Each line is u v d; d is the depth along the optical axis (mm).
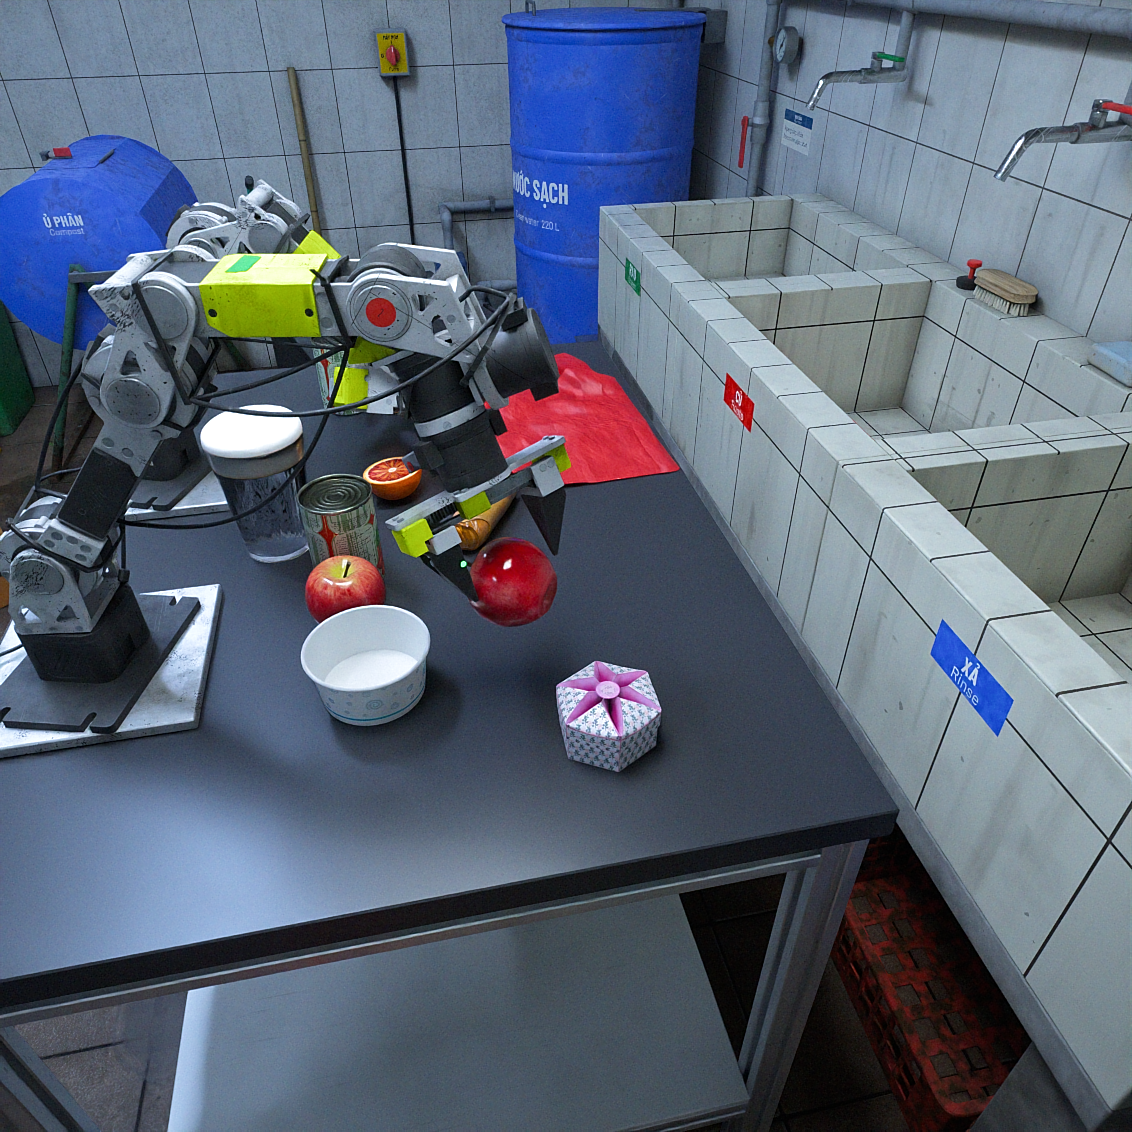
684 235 2087
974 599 828
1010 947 833
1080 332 1373
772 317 1569
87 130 2740
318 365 1213
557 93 2400
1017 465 1061
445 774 713
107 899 622
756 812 679
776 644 840
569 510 1039
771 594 1308
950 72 1600
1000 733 807
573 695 715
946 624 868
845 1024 1299
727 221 2088
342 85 2808
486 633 856
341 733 750
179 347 592
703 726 753
